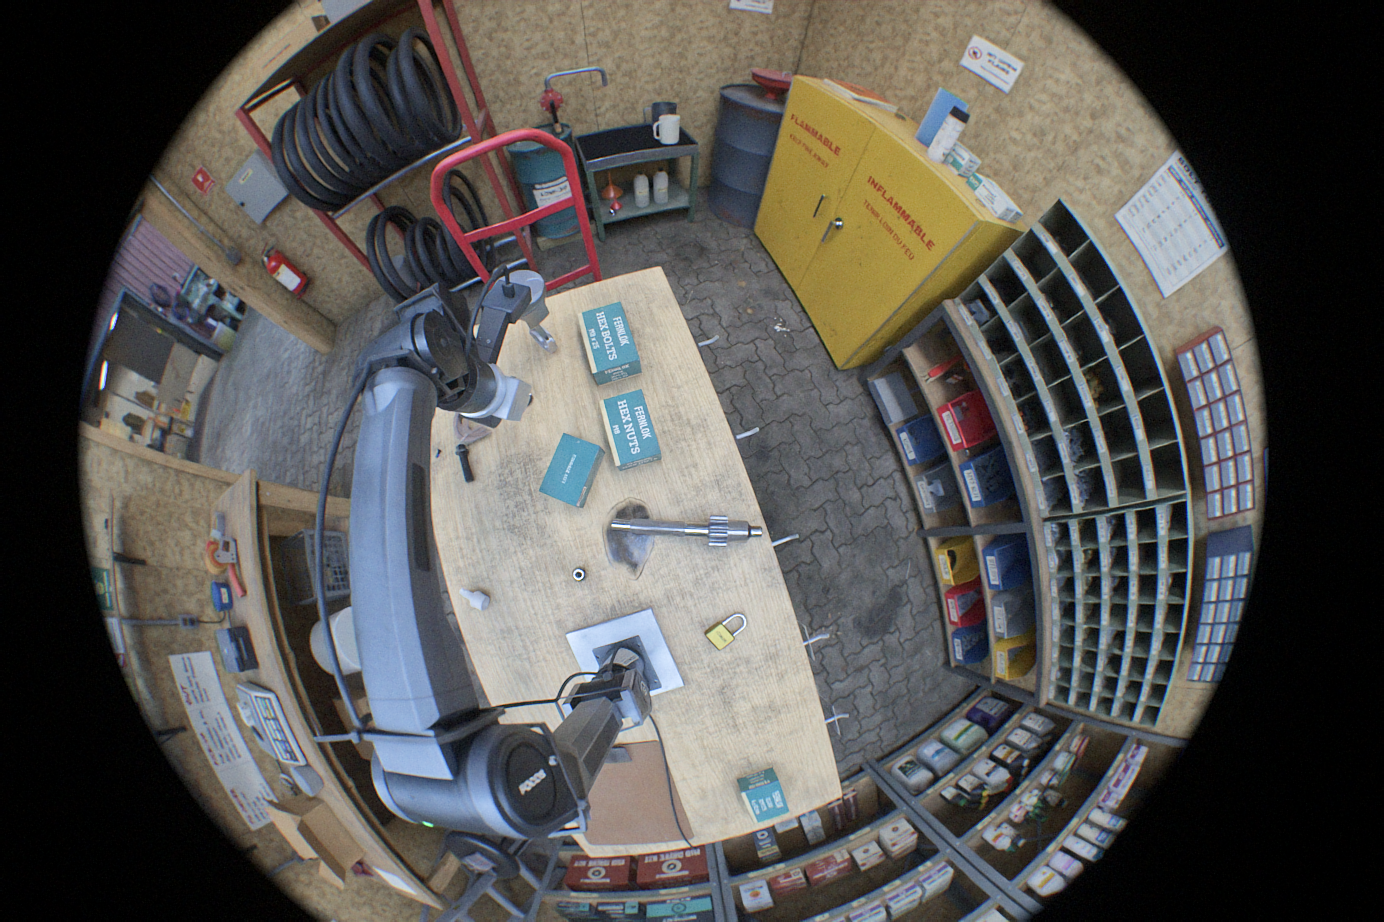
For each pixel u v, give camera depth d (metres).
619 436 0.496
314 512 0.889
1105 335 0.328
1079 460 0.557
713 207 1.832
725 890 0.517
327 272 1.246
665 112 1.175
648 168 1.692
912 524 1.418
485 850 0.479
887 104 0.667
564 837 0.955
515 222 0.632
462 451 0.518
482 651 0.456
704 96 1.203
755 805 0.347
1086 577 0.490
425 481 0.153
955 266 0.748
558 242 1.757
